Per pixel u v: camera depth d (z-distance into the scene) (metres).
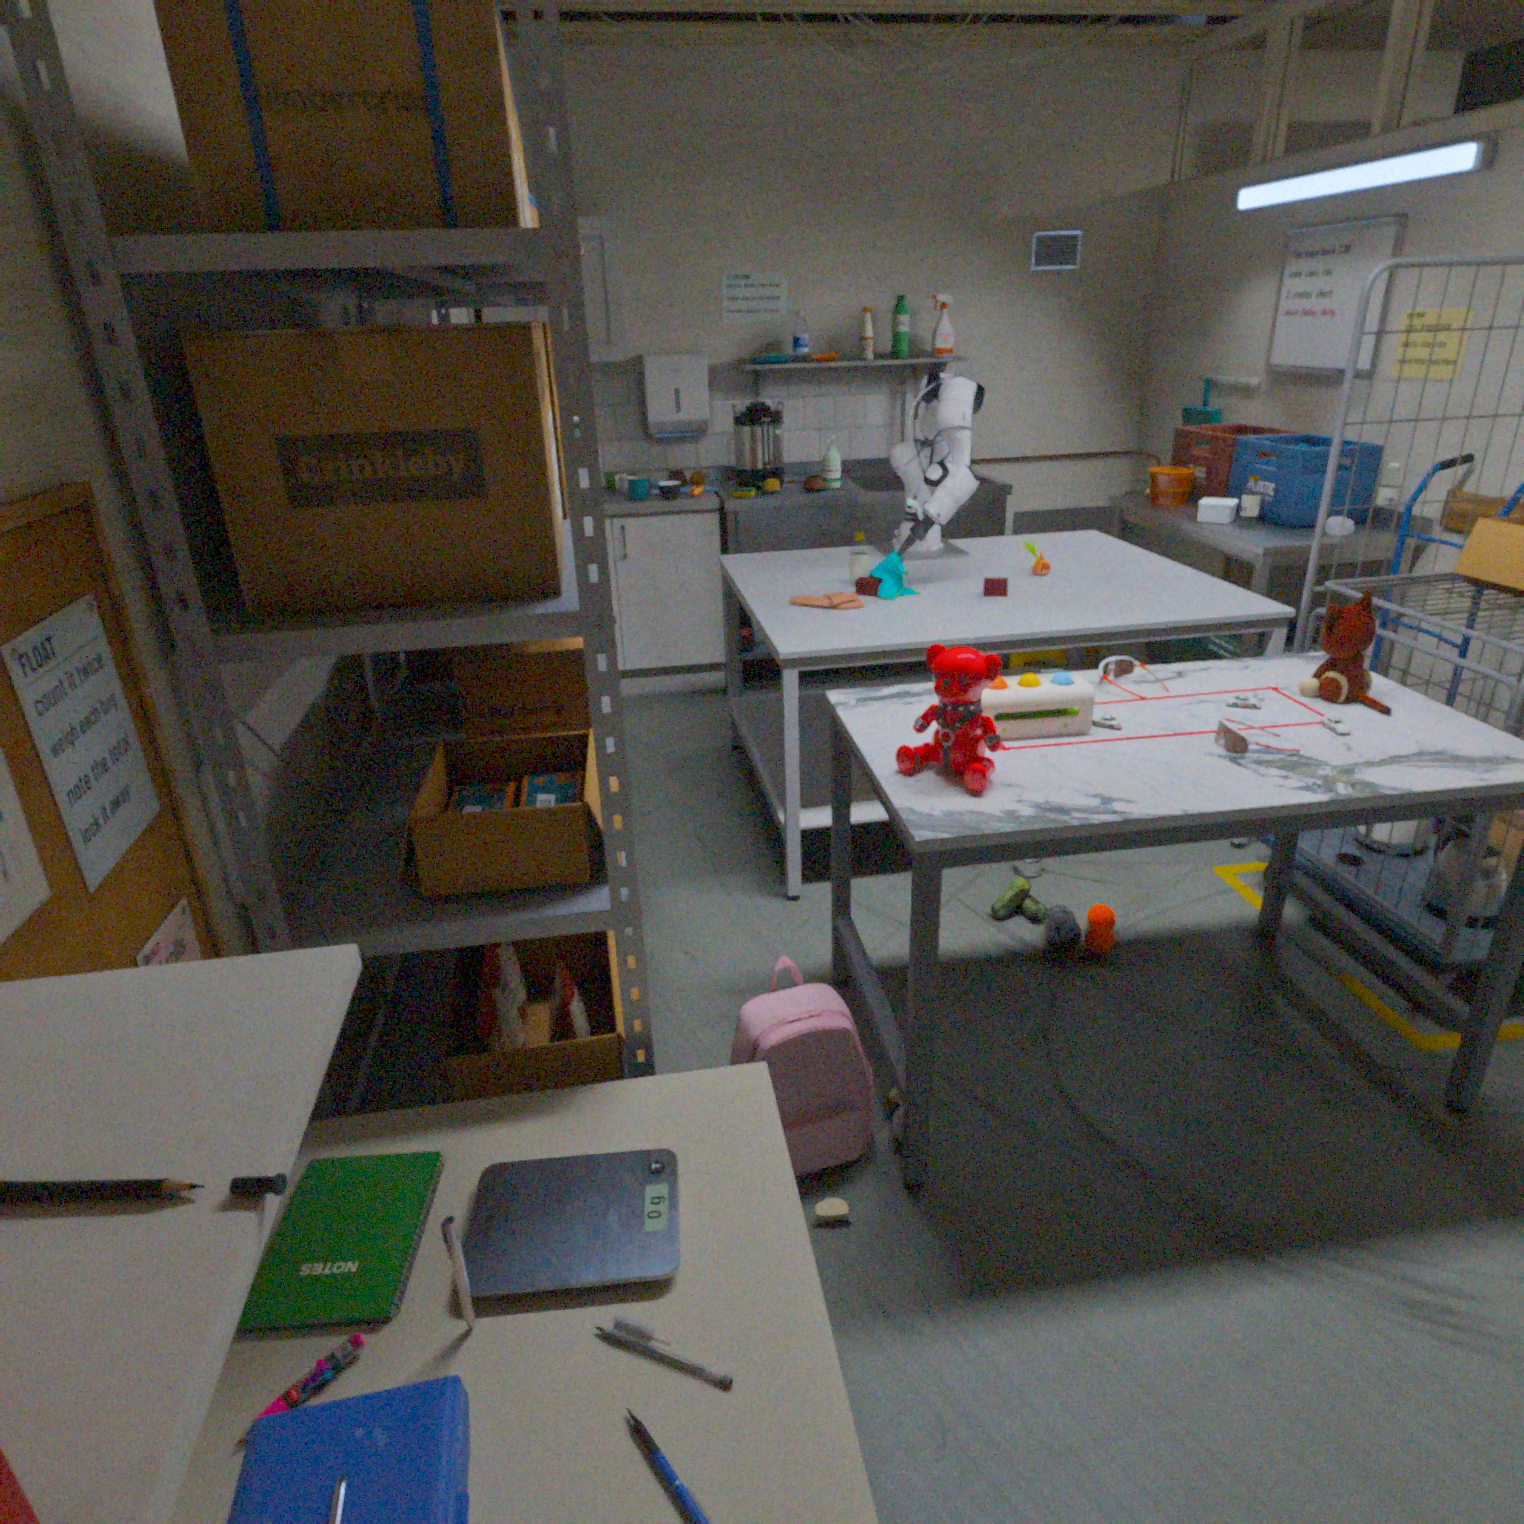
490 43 0.959
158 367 1.110
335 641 1.070
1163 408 4.896
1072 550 3.741
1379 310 3.494
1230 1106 2.214
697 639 4.640
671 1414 0.883
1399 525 3.478
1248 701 2.182
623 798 1.192
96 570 0.912
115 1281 0.393
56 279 0.912
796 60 4.276
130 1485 0.323
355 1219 1.072
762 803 3.667
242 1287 0.400
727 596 3.865
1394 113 3.406
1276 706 2.194
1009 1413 1.613
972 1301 1.798
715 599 4.579
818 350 4.749
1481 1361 1.668
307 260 0.930
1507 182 2.984
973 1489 1.511
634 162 4.330
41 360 0.875
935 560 3.660
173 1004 0.555
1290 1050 2.374
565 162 0.929
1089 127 4.554
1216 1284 1.814
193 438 1.189
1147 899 2.996
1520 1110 2.177
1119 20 4.406
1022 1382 1.659
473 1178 1.134
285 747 1.411
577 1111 1.226
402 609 1.125
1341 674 2.185
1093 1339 1.725
